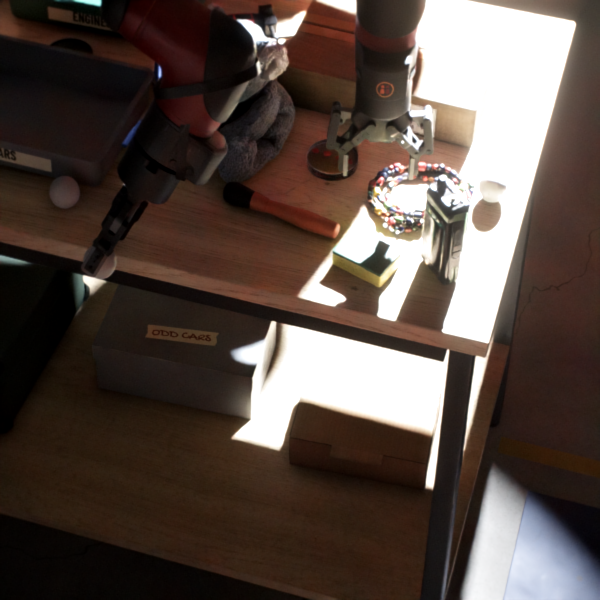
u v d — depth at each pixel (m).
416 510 2.653
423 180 2.239
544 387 3.156
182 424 2.774
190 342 2.763
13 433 2.751
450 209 2.007
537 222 3.498
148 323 2.794
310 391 2.734
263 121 2.221
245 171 2.204
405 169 2.238
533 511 2.931
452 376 2.121
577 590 2.810
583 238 3.465
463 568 2.846
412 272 2.108
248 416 2.779
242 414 2.780
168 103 1.850
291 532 2.616
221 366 2.725
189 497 2.662
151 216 2.175
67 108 2.331
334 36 2.358
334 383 2.748
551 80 2.408
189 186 2.220
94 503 2.649
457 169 2.258
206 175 1.893
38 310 2.758
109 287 3.008
